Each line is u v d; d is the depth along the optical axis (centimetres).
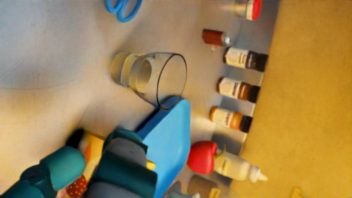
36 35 18.3
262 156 69.7
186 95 48.6
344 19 58.3
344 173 59.1
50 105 21.4
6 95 17.4
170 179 48.3
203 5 44.2
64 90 22.4
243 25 69.6
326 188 61.3
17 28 16.7
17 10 16.3
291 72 65.5
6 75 17.0
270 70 68.2
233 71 71.5
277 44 67.0
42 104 20.6
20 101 18.6
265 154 69.3
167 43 36.8
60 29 20.2
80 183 20.8
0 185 18.5
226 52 61.0
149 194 6.6
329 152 61.0
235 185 73.6
